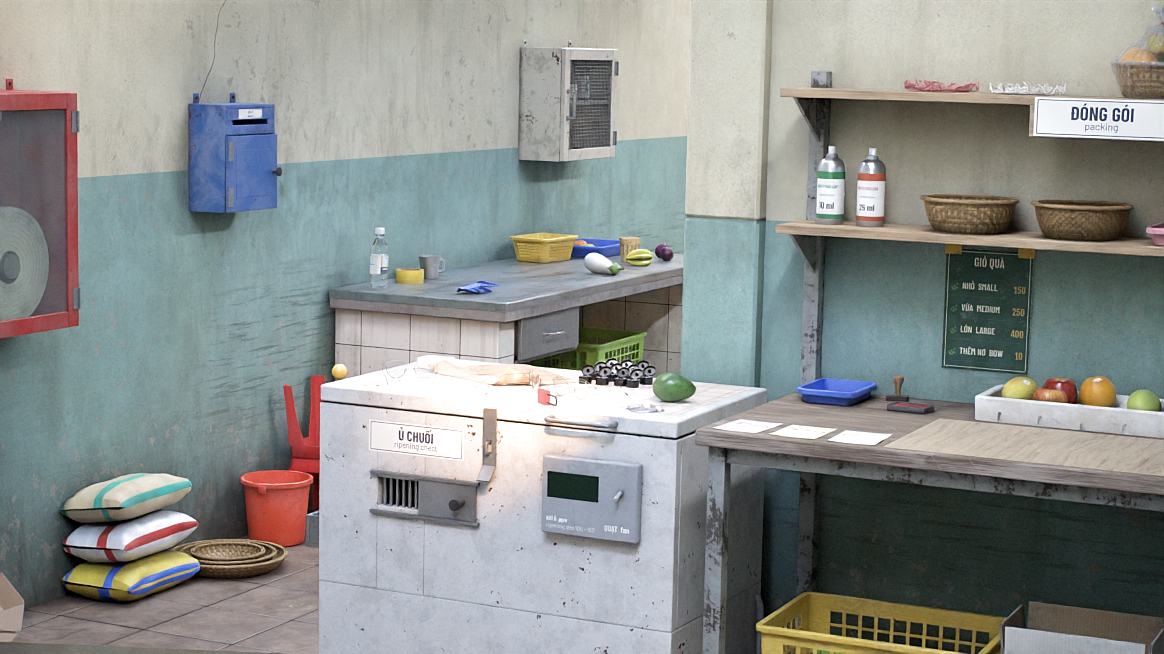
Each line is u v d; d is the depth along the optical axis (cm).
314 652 593.3
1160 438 474.6
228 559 673.8
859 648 473.6
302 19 737.9
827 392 508.0
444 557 510.8
